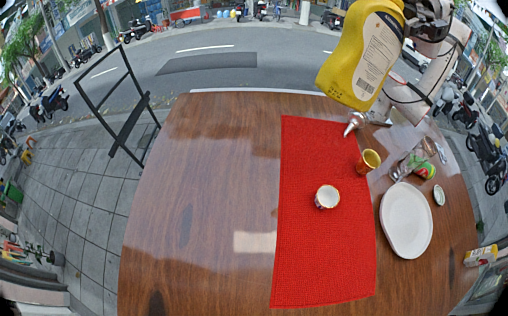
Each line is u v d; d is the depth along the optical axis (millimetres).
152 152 527
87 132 1847
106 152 1599
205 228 387
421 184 423
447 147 529
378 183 444
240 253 352
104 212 1166
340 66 147
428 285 193
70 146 1689
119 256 950
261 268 329
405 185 404
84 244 926
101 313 536
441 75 257
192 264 330
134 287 268
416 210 362
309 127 580
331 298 264
